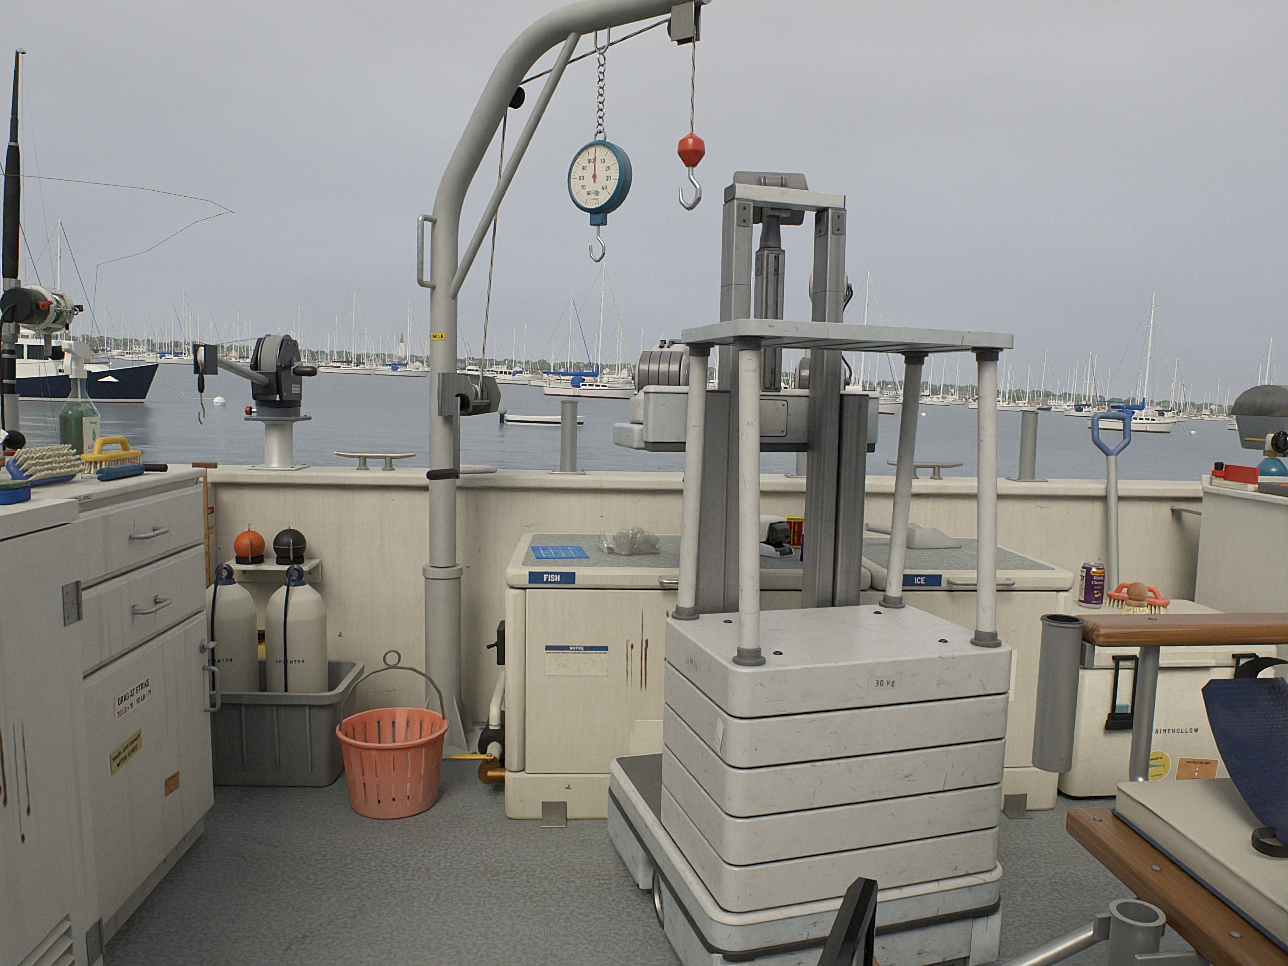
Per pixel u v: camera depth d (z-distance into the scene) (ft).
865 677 4.810
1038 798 7.609
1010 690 7.500
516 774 7.296
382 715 7.894
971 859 5.133
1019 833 7.220
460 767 8.342
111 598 5.291
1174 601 8.830
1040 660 3.978
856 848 4.919
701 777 5.044
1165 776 7.777
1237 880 3.059
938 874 5.075
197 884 6.159
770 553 7.846
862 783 4.867
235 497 9.158
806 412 6.295
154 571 5.845
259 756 7.726
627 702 7.293
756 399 4.687
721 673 4.757
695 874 5.133
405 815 7.291
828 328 4.670
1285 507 7.990
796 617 5.731
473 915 5.938
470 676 9.484
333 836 6.944
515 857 6.725
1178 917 3.117
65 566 4.310
